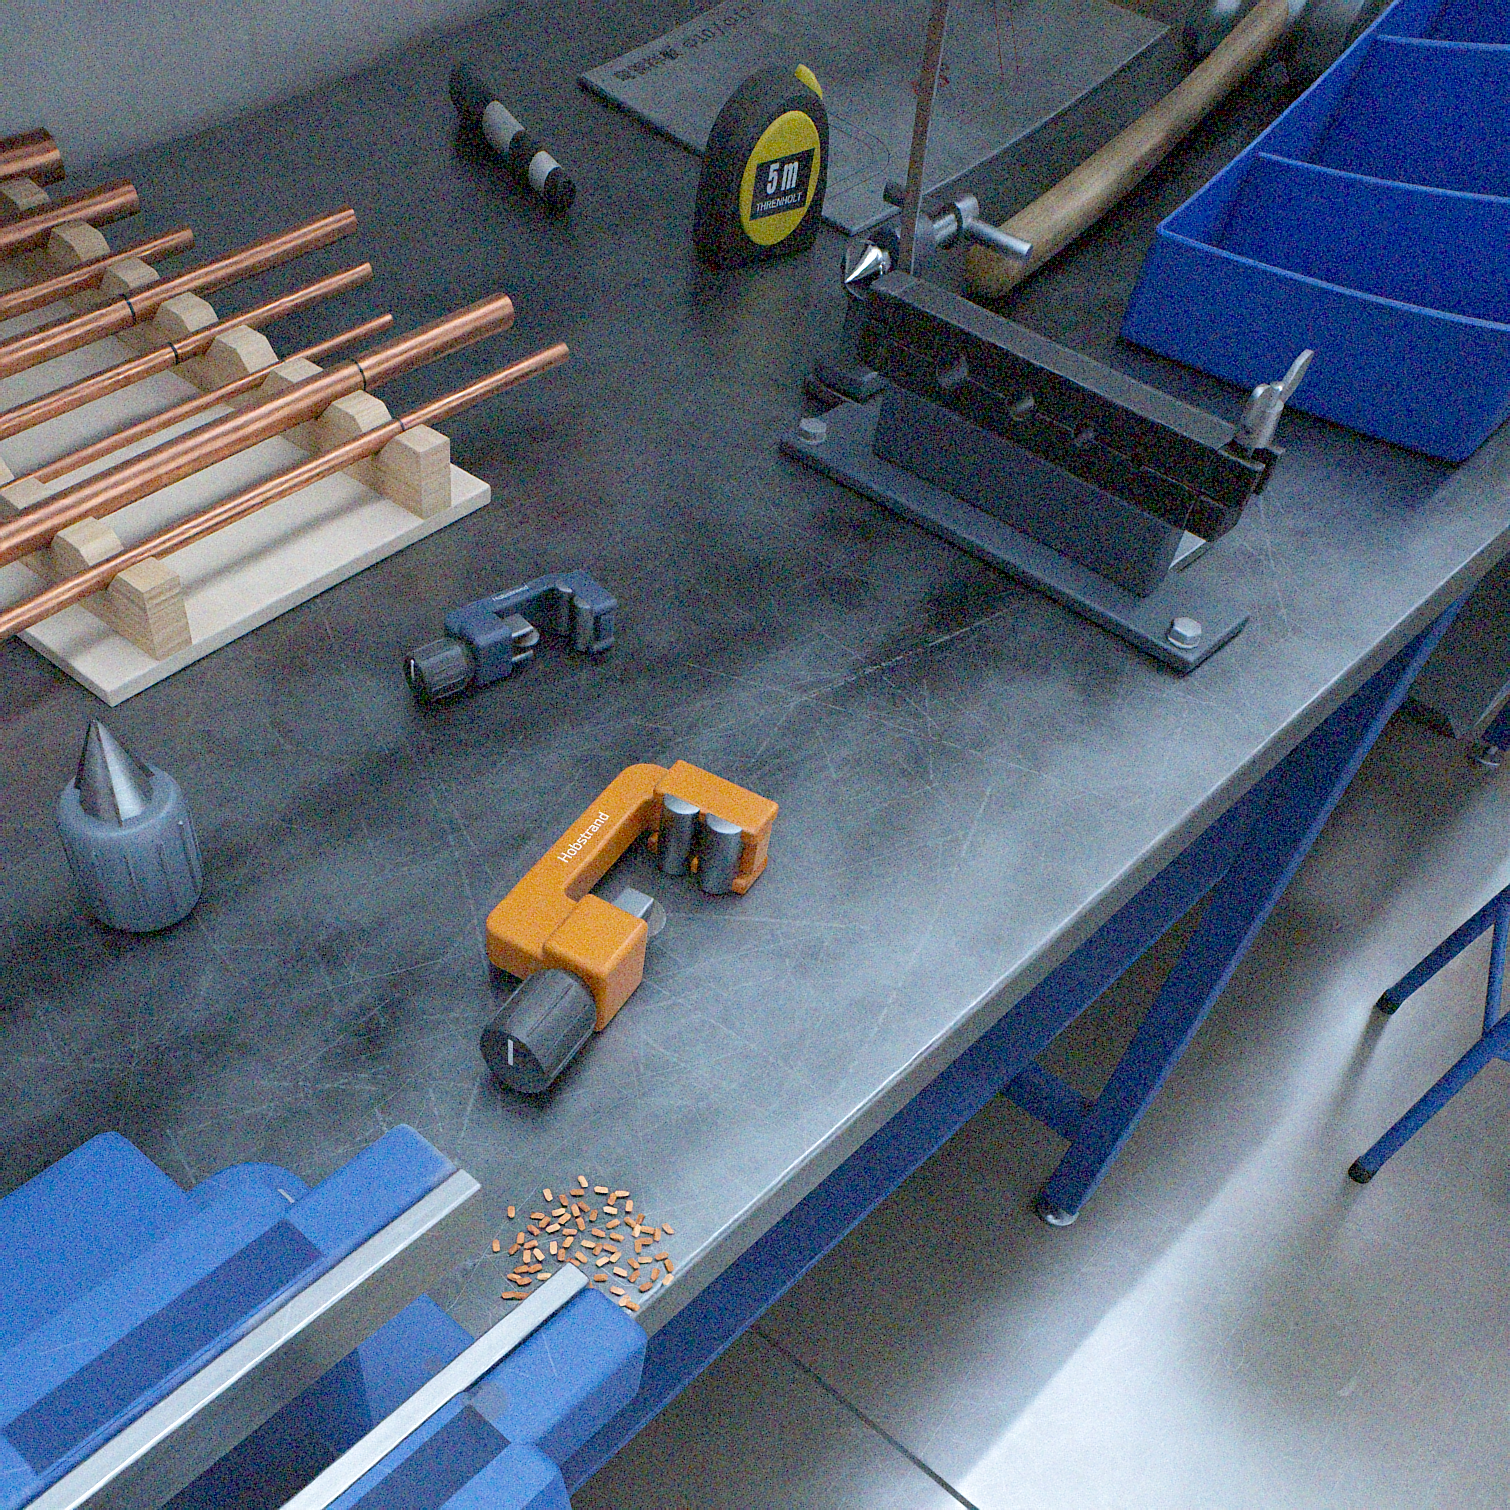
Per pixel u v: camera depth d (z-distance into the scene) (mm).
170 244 686
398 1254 285
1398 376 687
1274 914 1702
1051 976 1403
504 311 655
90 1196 351
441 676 551
